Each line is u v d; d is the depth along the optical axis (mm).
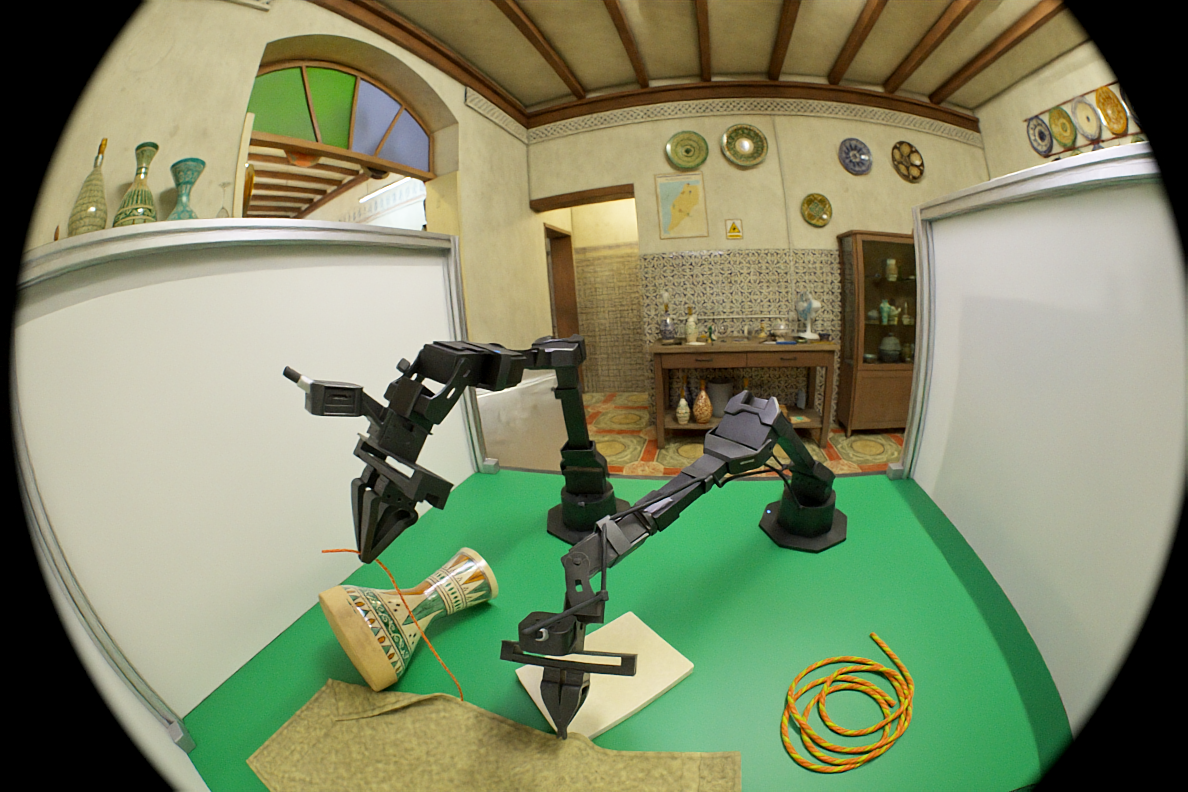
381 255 744
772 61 2152
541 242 3647
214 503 336
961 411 560
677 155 2860
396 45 1396
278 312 490
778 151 2623
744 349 2596
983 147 1799
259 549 405
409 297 850
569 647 271
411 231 789
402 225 5192
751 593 545
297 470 523
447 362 334
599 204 4335
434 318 951
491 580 544
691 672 405
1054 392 264
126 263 168
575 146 3103
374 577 609
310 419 565
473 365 365
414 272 862
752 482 924
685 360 2757
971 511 477
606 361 4799
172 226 229
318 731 229
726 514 799
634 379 4751
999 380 425
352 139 1539
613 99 2860
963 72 1217
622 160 3031
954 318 579
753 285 2998
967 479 512
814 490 662
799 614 470
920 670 270
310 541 523
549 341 669
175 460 274
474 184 2460
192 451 309
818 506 637
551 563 687
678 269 3146
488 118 2501
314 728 231
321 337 594
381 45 1289
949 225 537
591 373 4891
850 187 2518
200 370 334
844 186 2534
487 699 369
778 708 312
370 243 690
